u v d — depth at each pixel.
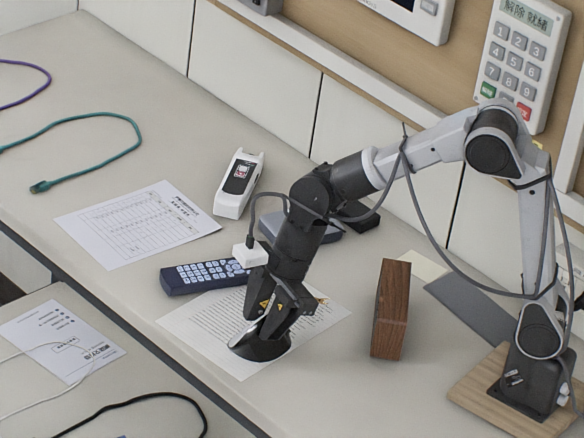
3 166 2.677
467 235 2.605
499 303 2.541
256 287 2.346
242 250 2.258
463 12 2.421
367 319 2.471
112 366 3.208
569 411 2.329
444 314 2.503
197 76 2.956
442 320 2.490
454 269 2.113
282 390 2.319
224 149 2.794
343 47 2.623
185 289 2.453
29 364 3.184
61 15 3.191
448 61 2.473
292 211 2.248
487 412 2.307
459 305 2.519
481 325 2.486
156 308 2.432
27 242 2.605
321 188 2.222
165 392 3.156
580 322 2.494
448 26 2.442
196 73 2.955
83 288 2.532
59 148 2.738
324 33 2.644
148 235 2.573
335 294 2.510
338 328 2.445
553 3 2.290
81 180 2.671
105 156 2.735
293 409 2.290
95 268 2.491
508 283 2.575
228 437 3.087
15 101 2.837
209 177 2.722
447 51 2.468
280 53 2.780
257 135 2.842
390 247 2.625
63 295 3.365
